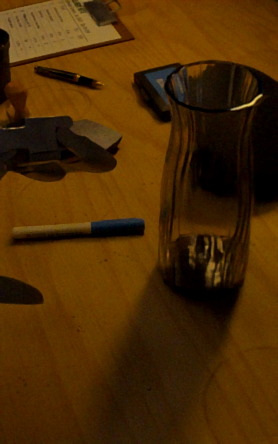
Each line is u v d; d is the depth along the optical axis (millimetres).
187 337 429
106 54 813
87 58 812
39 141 313
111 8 940
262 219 513
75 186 594
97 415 390
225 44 784
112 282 485
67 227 531
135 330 443
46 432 386
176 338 430
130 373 413
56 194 589
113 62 791
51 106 725
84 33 869
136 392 400
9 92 652
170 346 426
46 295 486
